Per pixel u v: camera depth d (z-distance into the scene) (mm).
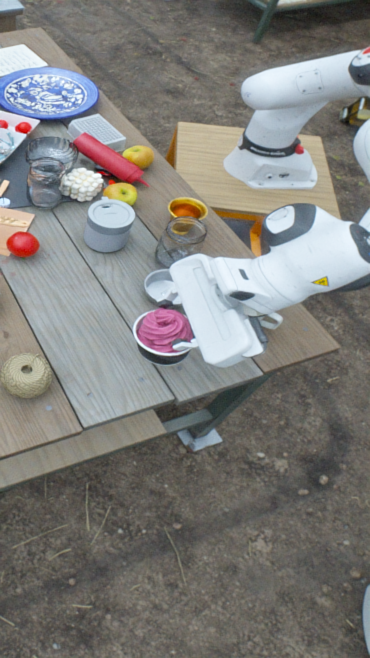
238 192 1510
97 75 3062
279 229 845
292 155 1481
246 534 1491
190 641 1328
